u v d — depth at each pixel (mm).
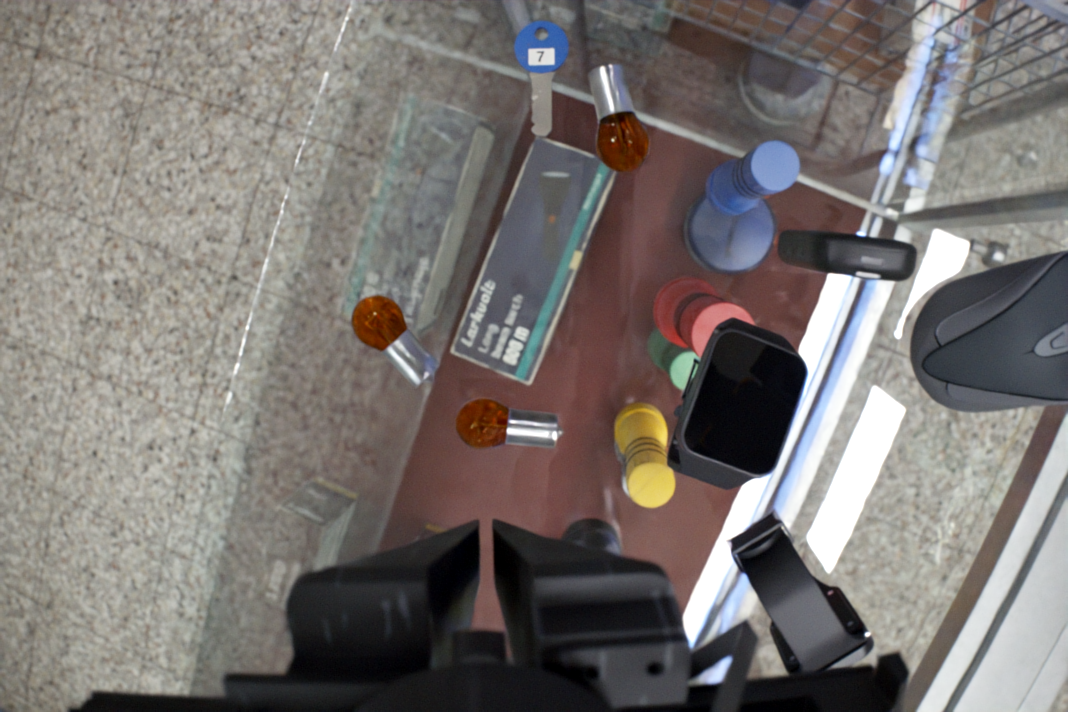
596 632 130
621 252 793
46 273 1361
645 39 1192
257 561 1394
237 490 1378
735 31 1035
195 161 1298
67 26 1288
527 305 721
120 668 1473
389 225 1278
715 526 823
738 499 816
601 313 804
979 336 268
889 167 1179
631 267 794
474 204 1259
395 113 1251
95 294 1355
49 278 1362
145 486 1400
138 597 1439
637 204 784
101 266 1346
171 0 1261
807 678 142
